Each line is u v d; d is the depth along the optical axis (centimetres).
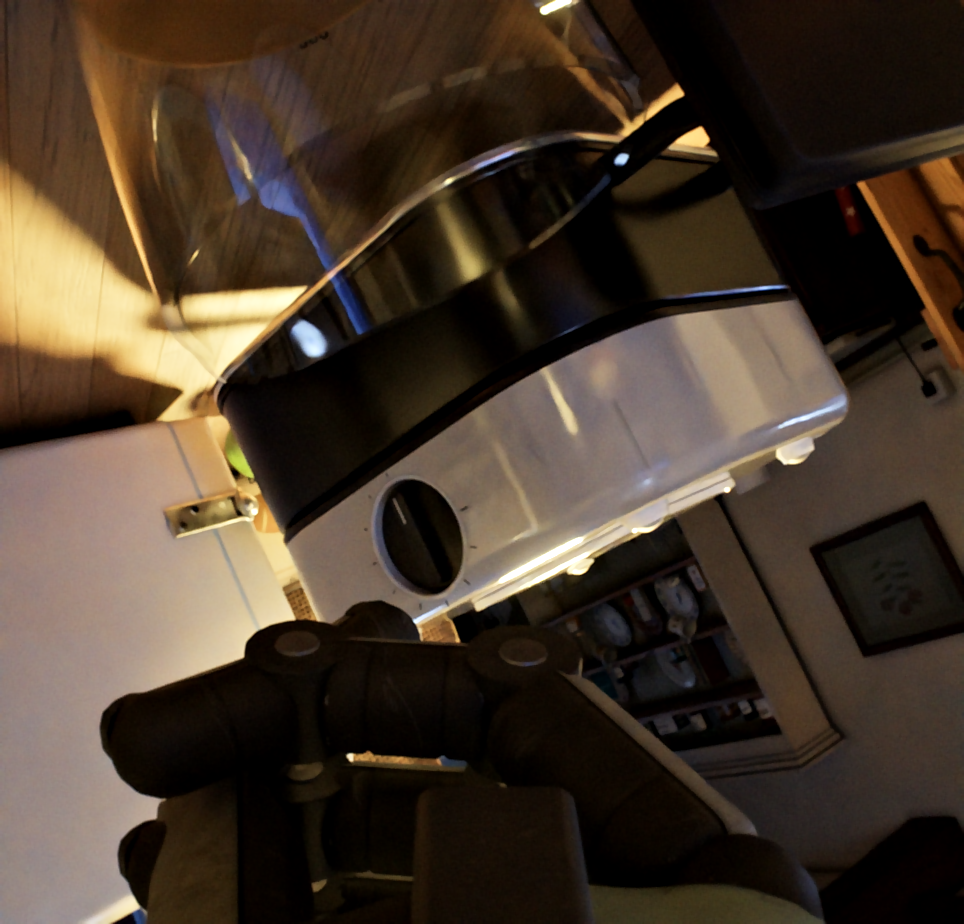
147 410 72.1
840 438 356.8
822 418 53.9
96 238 47.5
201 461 71.0
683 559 438.4
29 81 35.4
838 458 360.5
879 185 210.3
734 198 57.6
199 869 14.1
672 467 43.8
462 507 47.4
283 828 15.3
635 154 47.2
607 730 13.8
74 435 70.0
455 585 48.5
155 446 69.0
